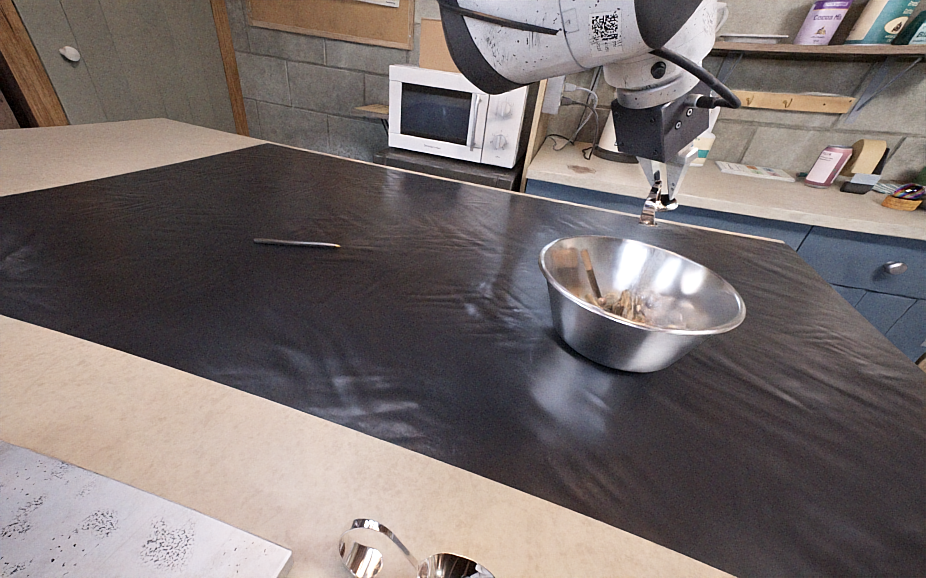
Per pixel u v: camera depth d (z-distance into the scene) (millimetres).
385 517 334
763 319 666
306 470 362
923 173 1424
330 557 307
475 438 408
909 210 1187
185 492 339
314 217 836
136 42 1619
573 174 1252
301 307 566
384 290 626
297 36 1898
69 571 277
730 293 522
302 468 364
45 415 391
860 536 372
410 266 700
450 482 366
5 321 492
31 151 969
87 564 280
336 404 427
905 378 572
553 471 385
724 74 1511
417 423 416
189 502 332
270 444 381
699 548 342
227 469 357
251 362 467
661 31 265
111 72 1562
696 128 414
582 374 506
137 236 690
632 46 273
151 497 316
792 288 773
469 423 423
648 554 333
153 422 391
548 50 293
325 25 1826
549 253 583
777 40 1325
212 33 1897
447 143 1407
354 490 351
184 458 363
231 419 400
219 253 670
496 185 1337
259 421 401
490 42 307
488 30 302
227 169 1029
